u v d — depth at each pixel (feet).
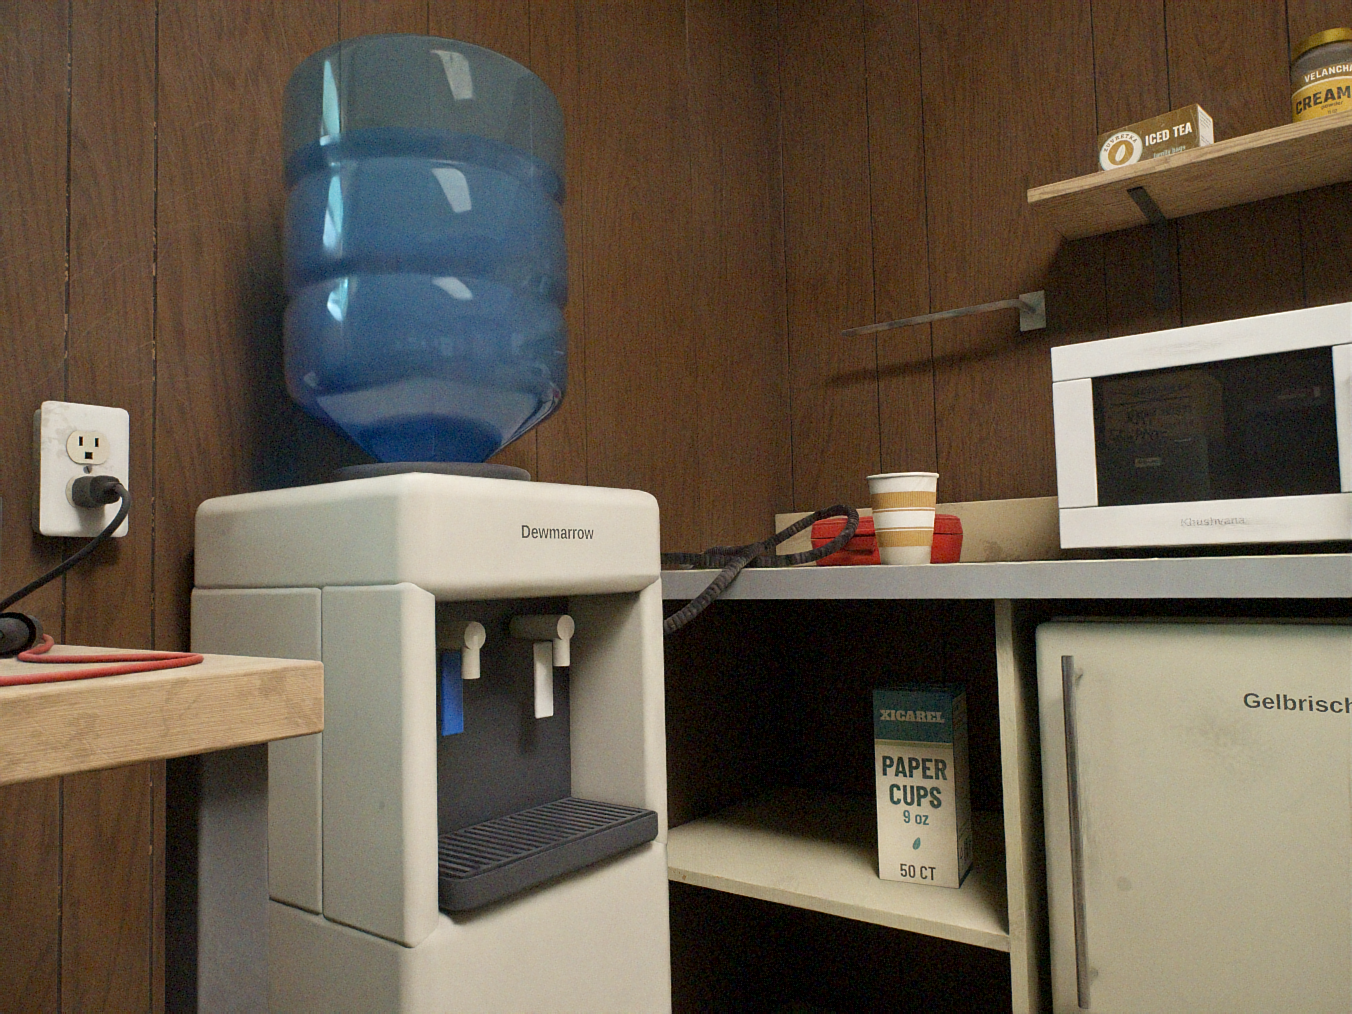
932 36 5.487
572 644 3.233
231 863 1.544
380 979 2.333
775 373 6.039
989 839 4.604
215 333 3.184
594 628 3.177
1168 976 3.069
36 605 2.723
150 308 3.021
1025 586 3.297
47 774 1.257
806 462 5.887
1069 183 4.344
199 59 3.192
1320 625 2.887
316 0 3.561
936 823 3.963
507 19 4.348
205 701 1.426
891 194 5.607
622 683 3.098
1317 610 3.411
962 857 3.998
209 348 3.164
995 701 5.154
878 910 3.709
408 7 3.902
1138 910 3.127
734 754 5.467
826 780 5.738
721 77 5.757
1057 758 3.292
